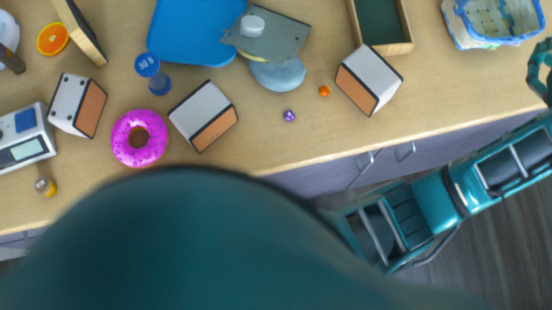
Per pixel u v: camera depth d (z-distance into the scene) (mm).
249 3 896
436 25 889
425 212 519
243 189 137
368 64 771
